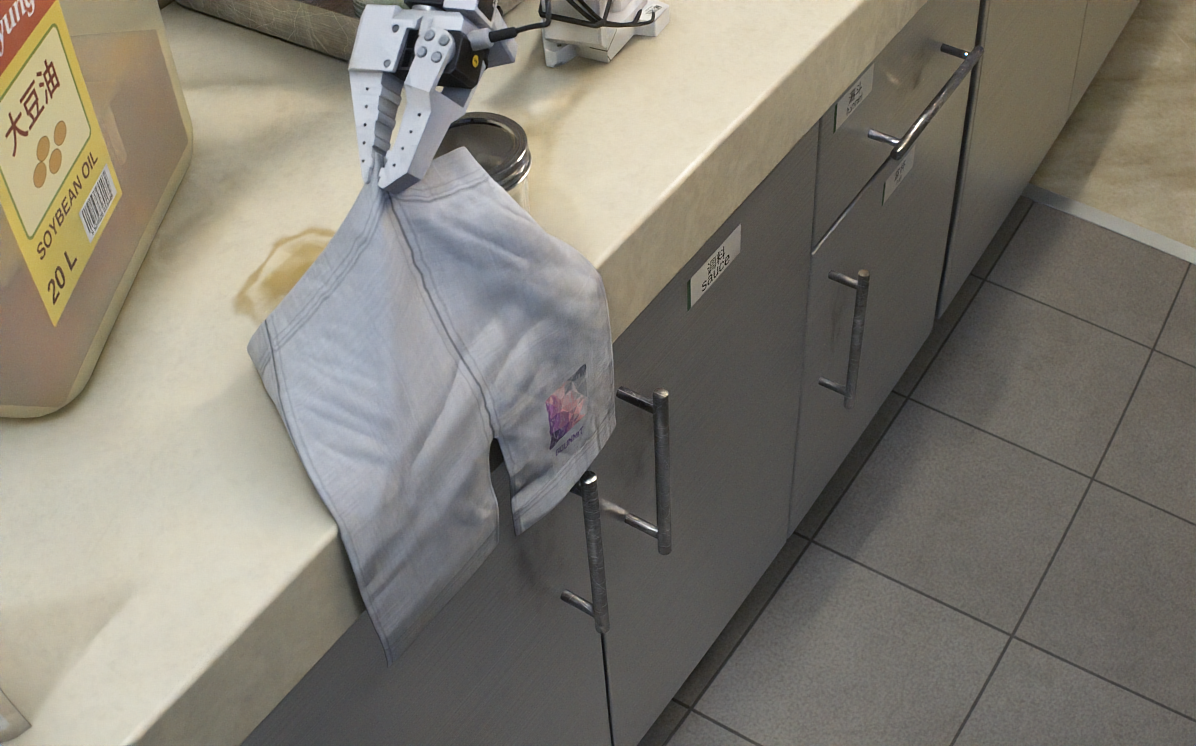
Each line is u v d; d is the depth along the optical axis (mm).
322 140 963
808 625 1630
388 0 985
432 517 774
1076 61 2069
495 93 990
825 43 1028
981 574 1661
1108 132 2314
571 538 1042
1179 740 1454
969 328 1979
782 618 1640
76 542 709
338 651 806
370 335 712
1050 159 2263
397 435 726
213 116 999
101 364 810
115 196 811
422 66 686
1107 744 1465
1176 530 1679
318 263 726
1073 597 1622
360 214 711
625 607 1208
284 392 721
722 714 1549
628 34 1027
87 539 711
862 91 1216
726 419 1239
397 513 743
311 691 796
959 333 1972
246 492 729
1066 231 2124
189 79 1041
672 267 944
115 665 650
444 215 736
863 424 1698
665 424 996
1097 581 1635
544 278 790
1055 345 1941
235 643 665
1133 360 1907
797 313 1297
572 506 1019
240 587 683
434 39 685
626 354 995
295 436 711
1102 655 1555
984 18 1495
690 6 1064
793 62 998
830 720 1531
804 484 1564
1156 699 1500
